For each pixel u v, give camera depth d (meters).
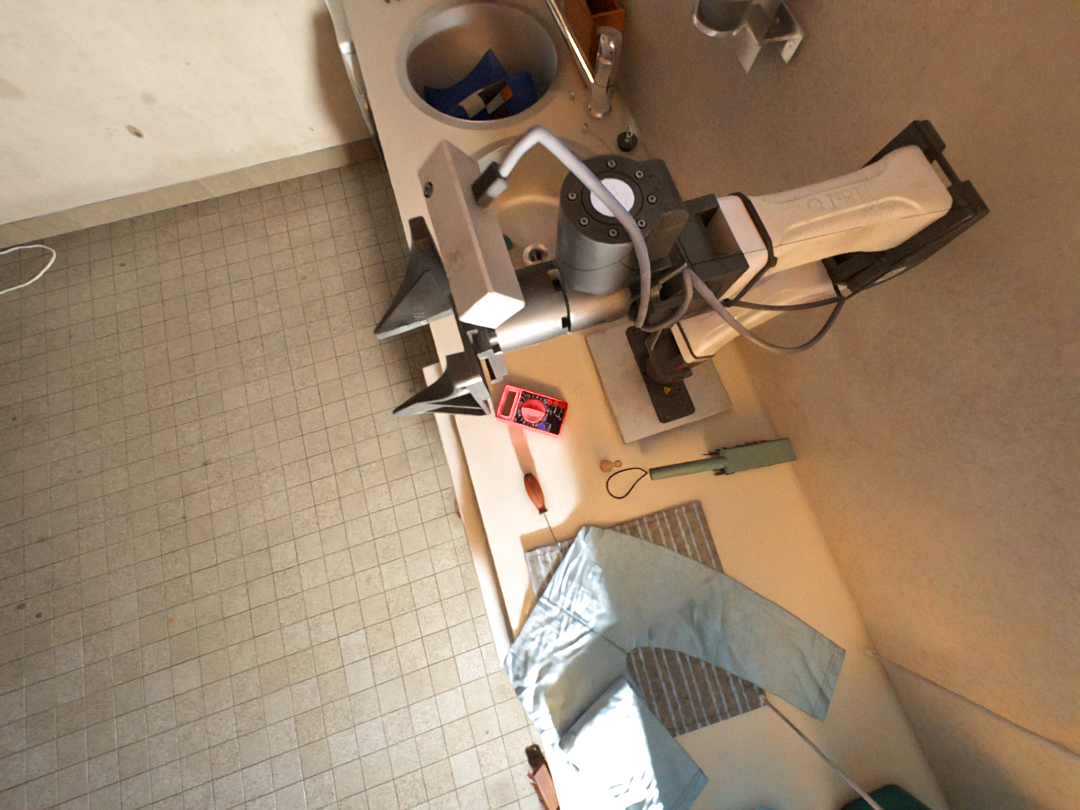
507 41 0.977
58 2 1.113
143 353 1.621
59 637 1.369
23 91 1.266
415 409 0.293
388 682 1.361
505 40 0.976
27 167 1.466
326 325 1.669
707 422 0.689
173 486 1.498
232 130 1.570
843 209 0.268
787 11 0.438
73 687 1.334
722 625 0.606
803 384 0.593
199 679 1.349
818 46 0.423
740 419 0.691
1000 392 0.358
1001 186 0.316
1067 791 0.404
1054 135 0.282
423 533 1.480
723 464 0.616
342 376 1.618
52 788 1.267
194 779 1.282
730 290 0.288
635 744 0.564
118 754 1.294
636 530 0.638
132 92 1.356
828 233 0.270
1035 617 0.385
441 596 1.430
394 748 1.316
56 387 1.577
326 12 1.319
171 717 1.321
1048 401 0.328
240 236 1.760
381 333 0.312
